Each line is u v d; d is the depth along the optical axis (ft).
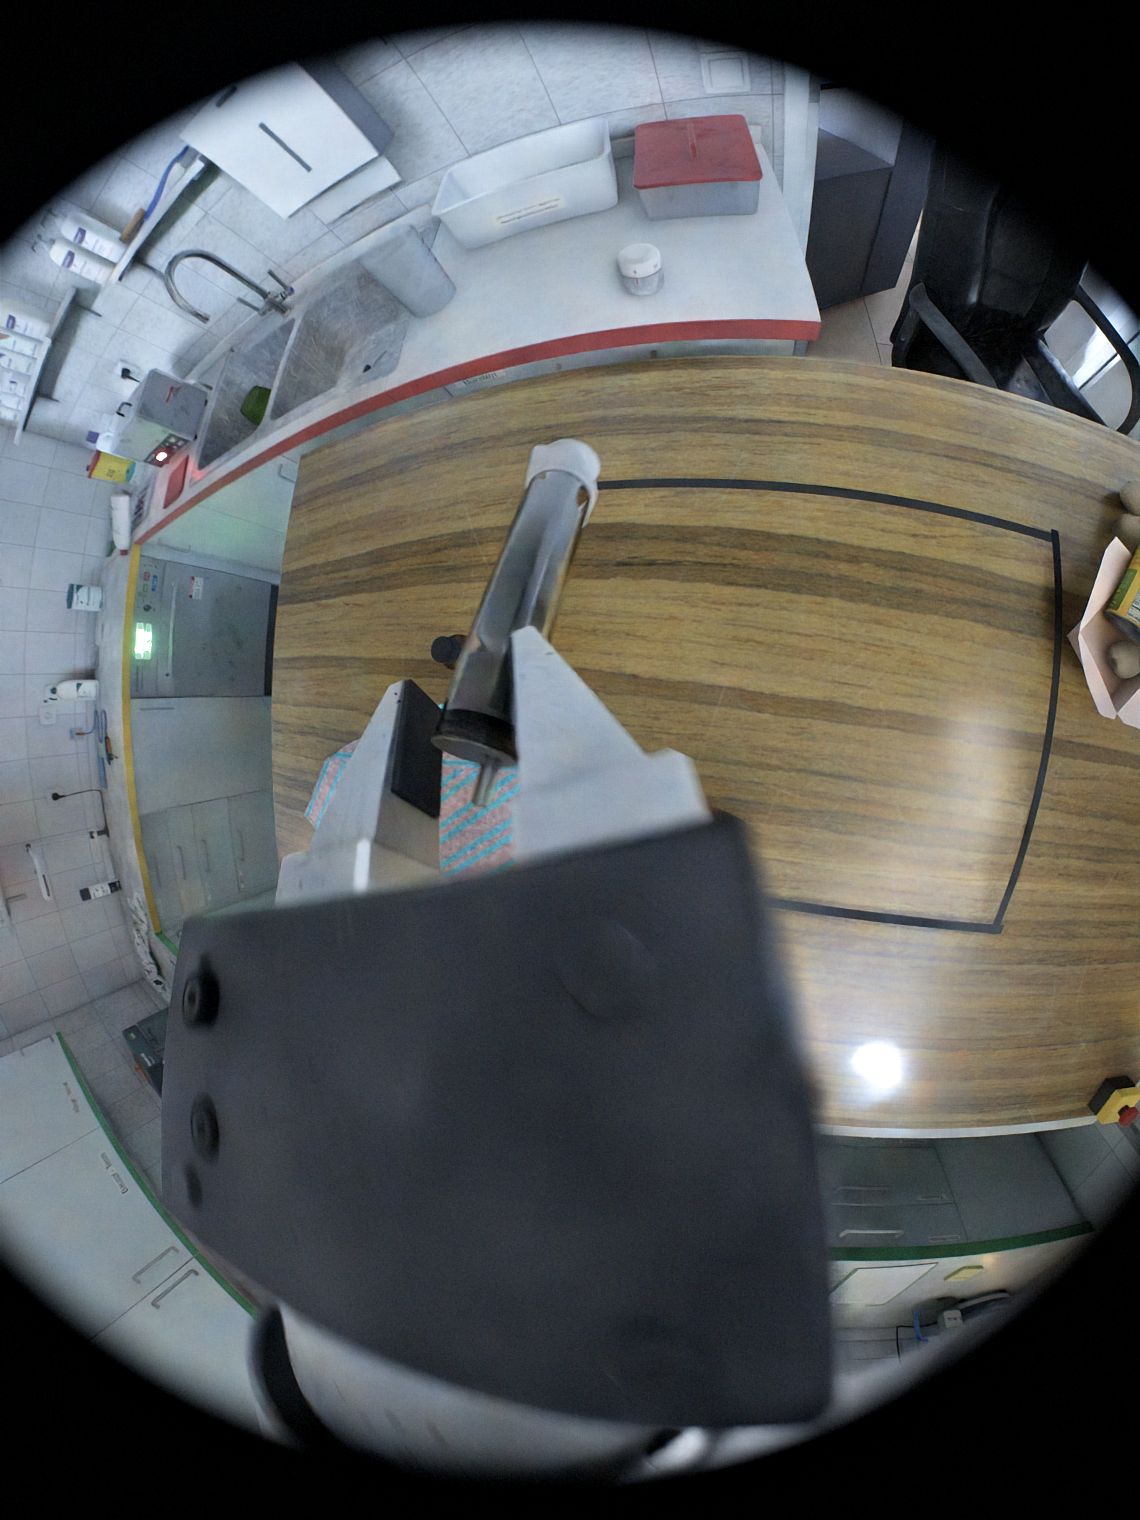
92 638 4.318
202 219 1.034
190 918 0.171
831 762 1.323
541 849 0.175
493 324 1.523
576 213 1.201
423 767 0.299
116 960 4.865
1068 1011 0.856
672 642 1.502
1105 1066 0.682
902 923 1.241
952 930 1.149
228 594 5.065
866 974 1.307
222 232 1.222
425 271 1.621
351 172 0.942
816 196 1.267
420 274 1.624
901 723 1.202
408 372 1.742
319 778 2.289
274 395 2.210
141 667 4.039
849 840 1.317
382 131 0.749
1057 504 0.765
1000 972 1.044
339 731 2.207
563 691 0.235
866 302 2.504
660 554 1.474
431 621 1.894
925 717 1.160
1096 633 0.775
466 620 1.822
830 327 2.805
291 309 2.099
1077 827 0.883
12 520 2.685
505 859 1.866
